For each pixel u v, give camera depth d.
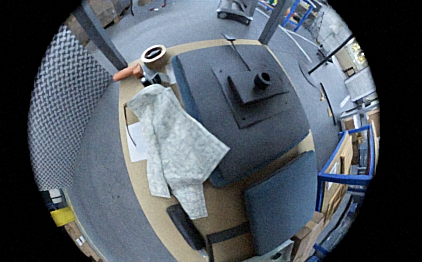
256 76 0.240
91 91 0.457
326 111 0.649
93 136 0.513
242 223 0.279
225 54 0.302
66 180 0.316
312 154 0.260
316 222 0.173
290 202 0.227
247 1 0.475
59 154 0.261
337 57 1.357
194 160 0.293
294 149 0.334
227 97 0.268
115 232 0.380
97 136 0.516
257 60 0.306
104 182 0.465
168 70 0.366
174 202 0.289
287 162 0.325
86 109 0.474
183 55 0.294
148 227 0.433
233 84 0.255
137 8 0.950
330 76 0.823
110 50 0.230
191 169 0.293
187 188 0.281
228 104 0.269
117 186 0.471
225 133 0.256
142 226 0.430
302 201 0.225
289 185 0.238
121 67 0.342
